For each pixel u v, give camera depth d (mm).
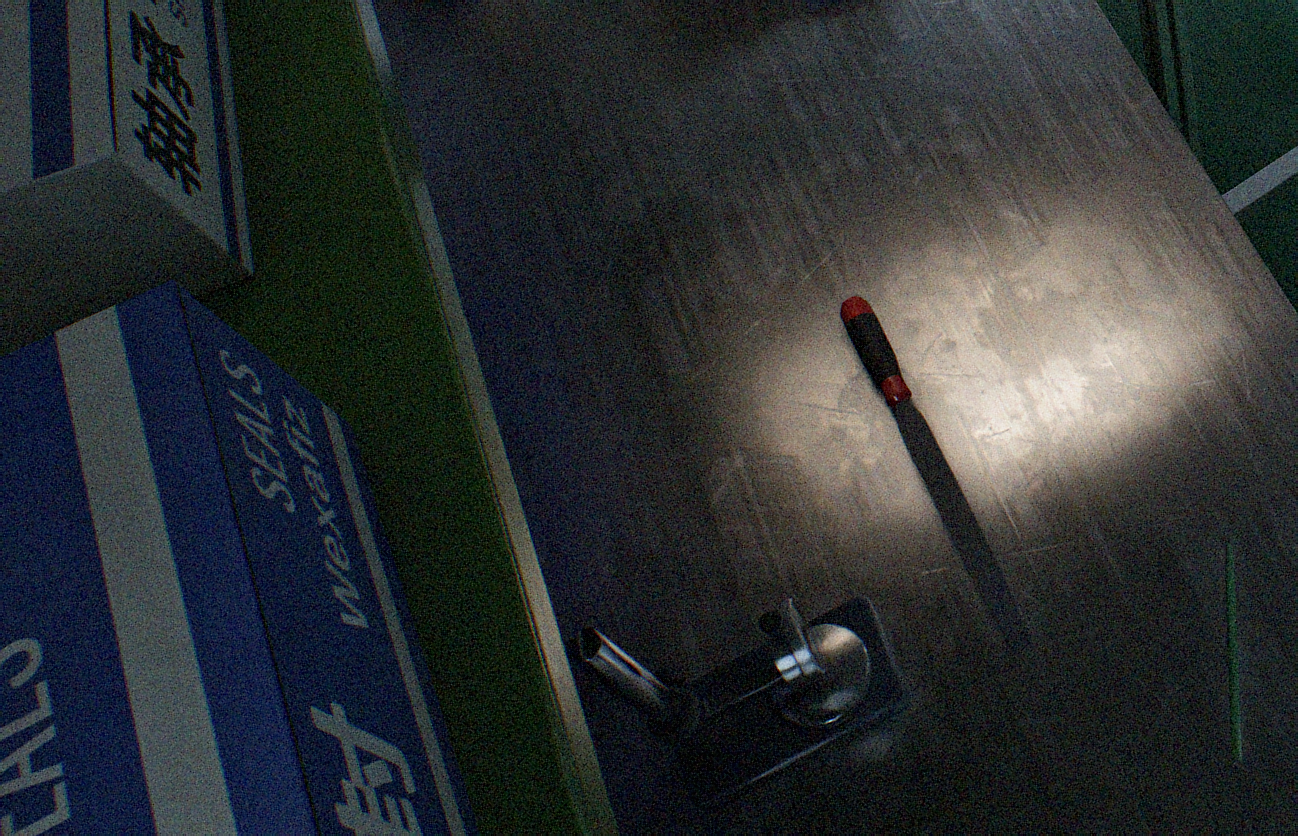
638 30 1481
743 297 1315
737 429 1247
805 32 1472
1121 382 1259
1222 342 1276
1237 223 1339
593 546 1197
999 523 1196
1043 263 1323
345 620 443
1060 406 1249
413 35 1486
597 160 1398
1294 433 1229
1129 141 1390
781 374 1273
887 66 1446
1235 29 2510
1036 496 1207
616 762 1107
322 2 639
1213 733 1104
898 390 1237
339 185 588
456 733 474
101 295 542
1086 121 1404
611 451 1240
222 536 405
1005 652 1141
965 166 1381
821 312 1304
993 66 1442
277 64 621
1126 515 1196
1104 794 1084
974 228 1345
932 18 1477
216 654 387
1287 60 2472
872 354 1252
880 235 1344
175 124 552
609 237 1352
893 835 1074
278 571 418
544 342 1297
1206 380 1257
